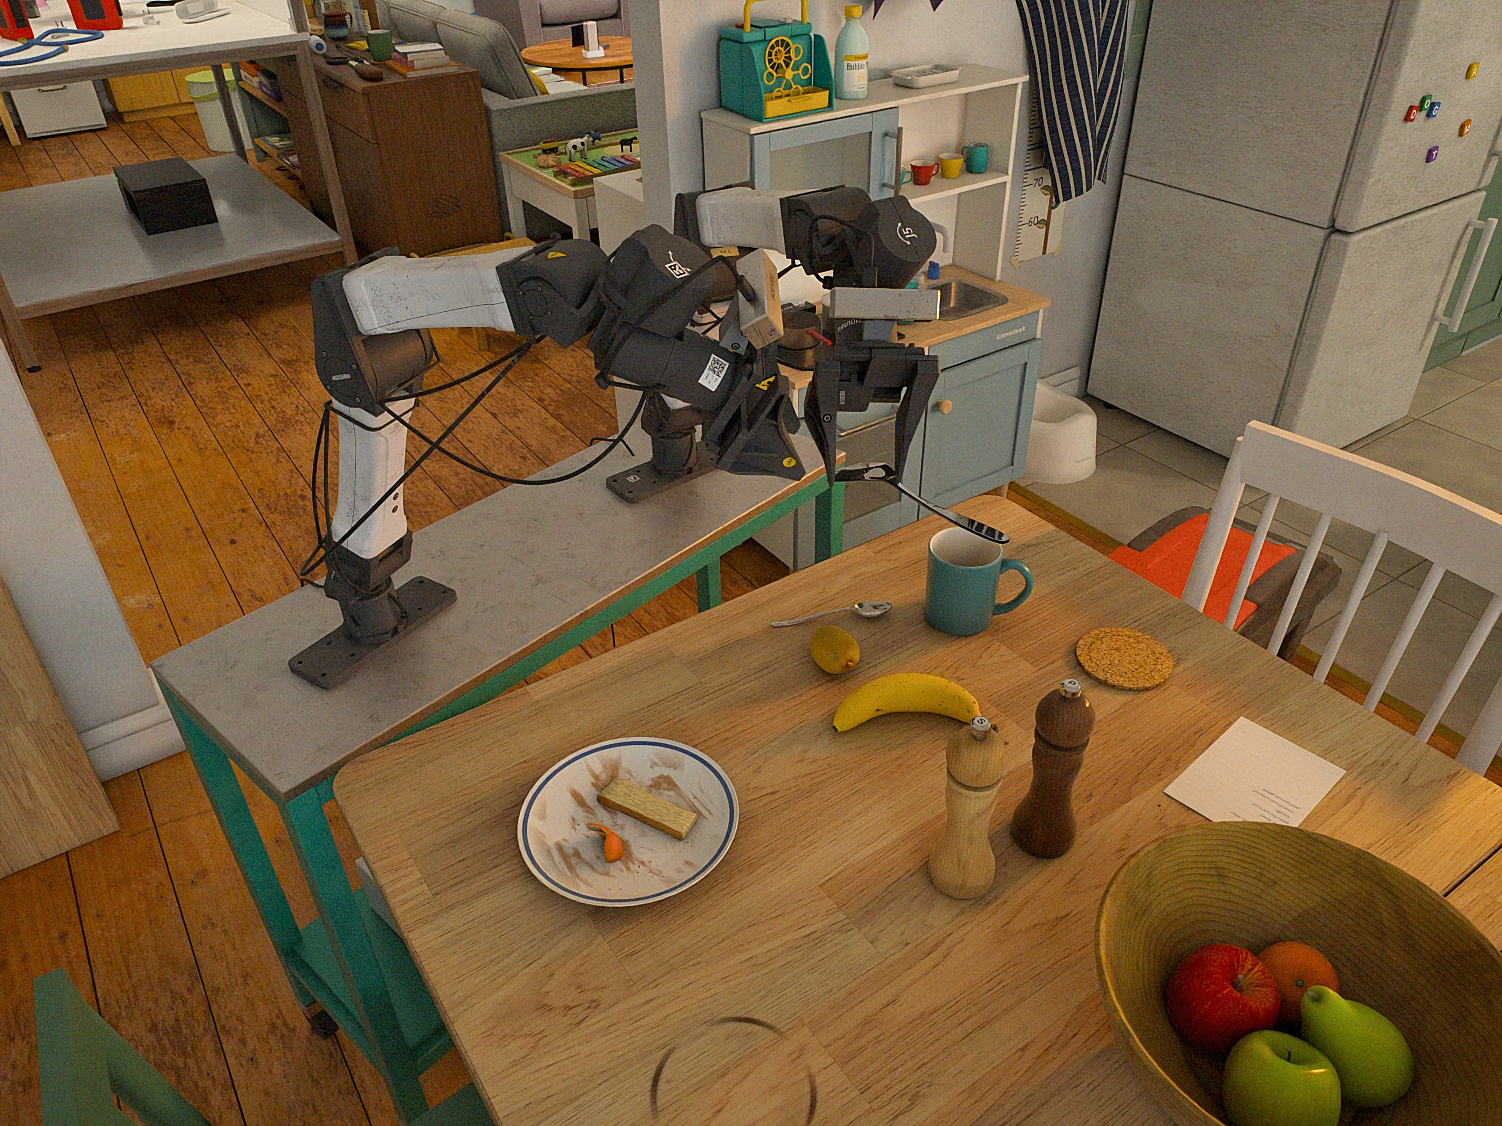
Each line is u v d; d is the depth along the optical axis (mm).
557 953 891
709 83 2146
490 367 908
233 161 4931
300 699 1186
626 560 1390
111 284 3668
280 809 1110
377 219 4026
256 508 2912
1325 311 2582
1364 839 970
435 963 886
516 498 1521
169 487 3011
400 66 3816
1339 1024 733
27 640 1805
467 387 3491
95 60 3355
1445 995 773
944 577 1177
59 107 6264
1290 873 848
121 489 3008
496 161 4057
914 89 2260
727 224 1169
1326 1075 713
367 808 1025
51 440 3253
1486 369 3438
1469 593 2492
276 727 1151
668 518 1470
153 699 2089
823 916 915
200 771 1325
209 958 1769
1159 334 2993
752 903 928
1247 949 847
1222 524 1406
